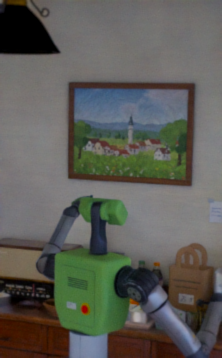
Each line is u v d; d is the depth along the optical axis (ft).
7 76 14.133
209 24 12.560
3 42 8.304
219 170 12.778
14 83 14.093
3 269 13.385
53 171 13.989
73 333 10.166
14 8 8.512
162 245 13.328
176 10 12.748
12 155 14.285
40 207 14.181
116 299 9.961
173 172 13.052
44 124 13.950
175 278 12.561
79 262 10.022
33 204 14.231
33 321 12.454
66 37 13.581
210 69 12.640
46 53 9.107
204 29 12.602
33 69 13.908
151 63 13.024
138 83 13.094
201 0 12.565
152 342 11.743
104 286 9.798
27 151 14.151
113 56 13.277
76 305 10.120
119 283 9.865
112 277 9.858
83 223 13.874
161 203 13.245
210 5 12.517
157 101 13.017
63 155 13.873
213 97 12.674
